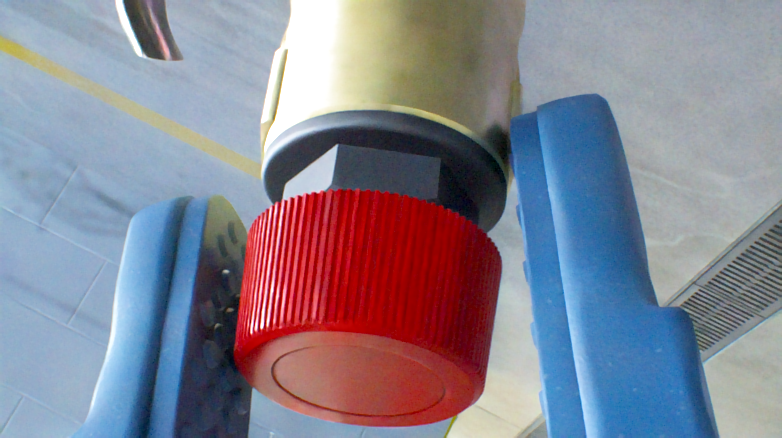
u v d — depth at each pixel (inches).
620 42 68.05
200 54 94.79
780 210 75.83
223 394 5.36
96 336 127.64
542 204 5.04
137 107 110.92
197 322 5.26
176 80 101.40
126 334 5.26
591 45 69.59
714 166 74.81
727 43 63.78
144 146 119.23
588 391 4.27
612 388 4.25
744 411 107.71
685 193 79.27
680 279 90.61
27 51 111.32
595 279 4.63
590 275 4.65
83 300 128.80
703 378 4.34
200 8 87.96
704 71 66.82
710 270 87.22
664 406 4.15
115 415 4.89
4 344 126.29
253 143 105.70
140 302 5.36
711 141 72.55
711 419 4.39
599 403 4.22
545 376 4.41
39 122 127.69
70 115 121.27
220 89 98.88
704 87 68.12
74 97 116.22
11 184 132.22
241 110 100.64
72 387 125.56
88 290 129.25
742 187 75.44
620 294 4.55
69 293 128.87
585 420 4.20
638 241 4.95
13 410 124.17
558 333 4.53
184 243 5.58
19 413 124.12
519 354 122.05
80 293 129.00
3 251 129.62
